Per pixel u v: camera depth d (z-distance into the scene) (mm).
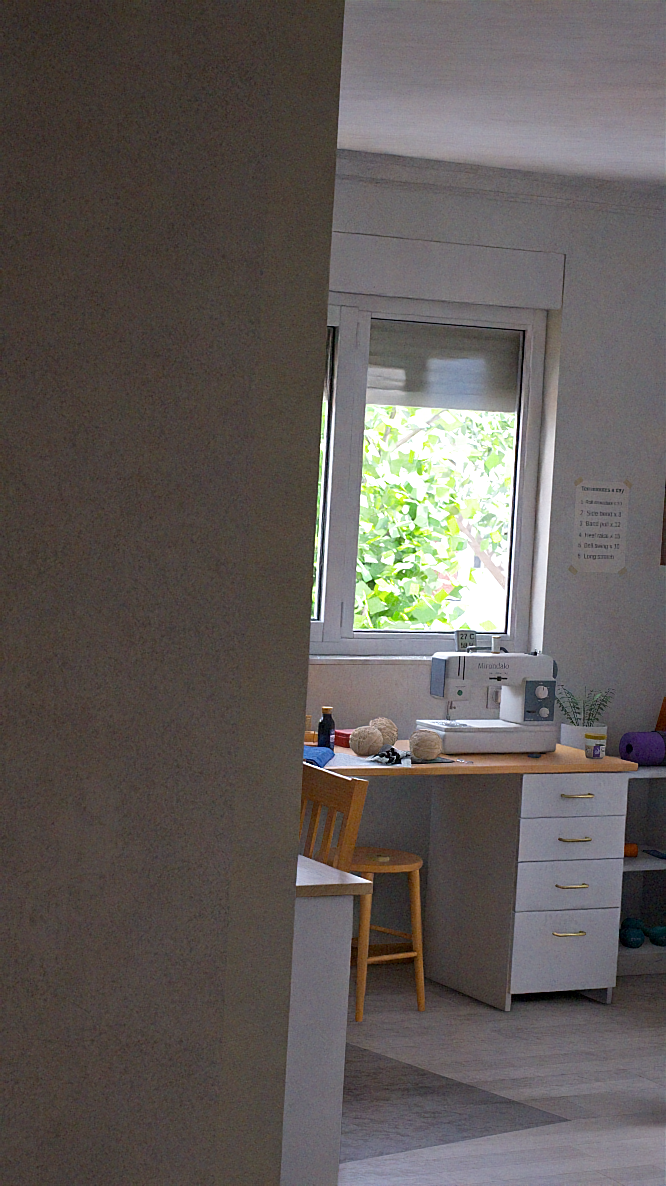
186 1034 4039
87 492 3884
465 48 5526
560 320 8138
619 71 5737
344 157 7633
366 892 5266
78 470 3875
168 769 3987
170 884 4005
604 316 8208
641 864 8002
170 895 4006
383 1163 5795
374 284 7800
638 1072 6777
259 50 3963
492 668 7541
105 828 3943
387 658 7903
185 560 3972
